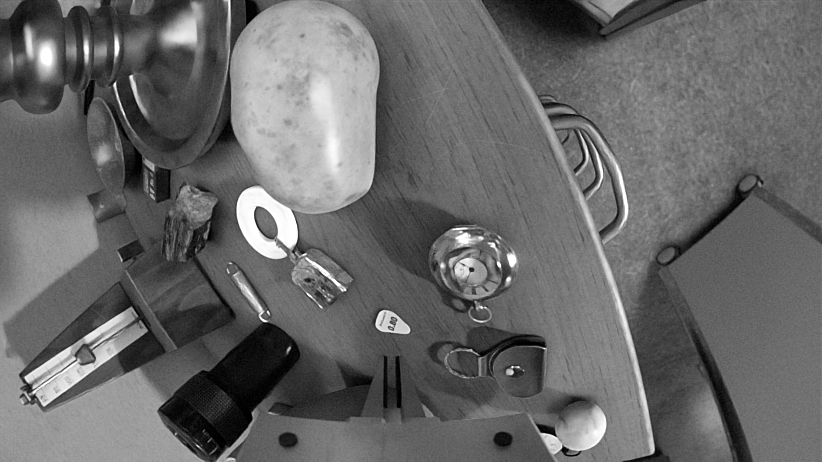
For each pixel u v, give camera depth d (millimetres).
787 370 263
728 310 478
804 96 503
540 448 78
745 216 587
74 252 282
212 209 245
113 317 237
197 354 363
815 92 477
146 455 241
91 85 300
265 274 260
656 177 794
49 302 234
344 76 121
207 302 285
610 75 770
